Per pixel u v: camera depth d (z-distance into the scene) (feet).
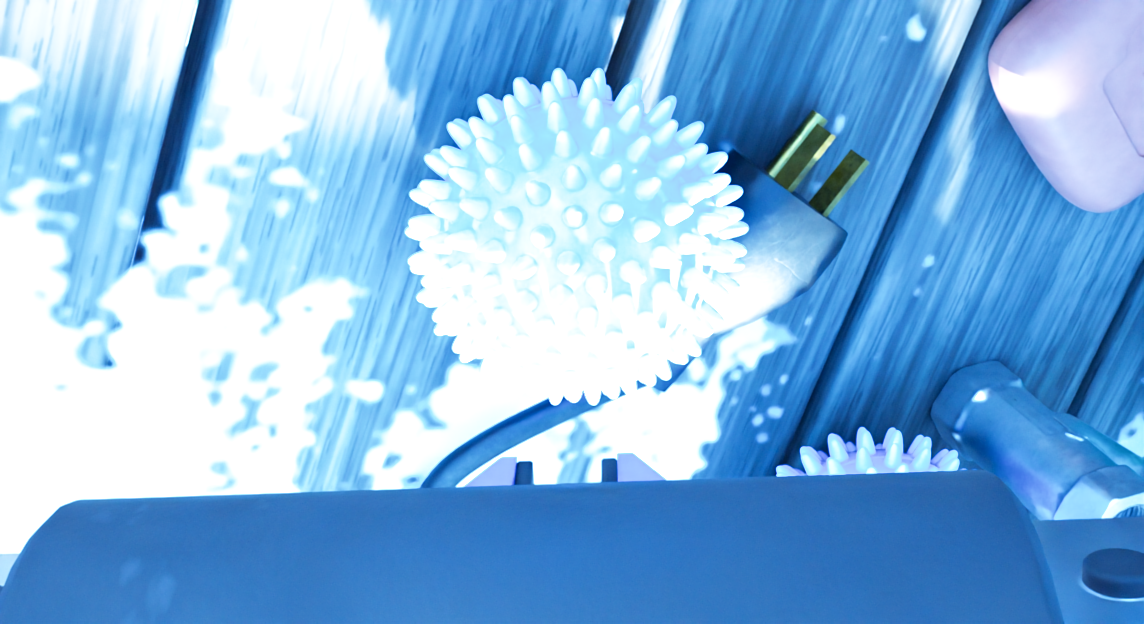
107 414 1.187
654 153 1.069
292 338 1.218
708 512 0.363
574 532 0.358
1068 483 1.382
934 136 1.387
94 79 1.068
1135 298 1.575
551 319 1.058
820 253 1.265
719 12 1.231
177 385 1.198
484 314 1.080
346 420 1.273
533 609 0.341
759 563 0.347
